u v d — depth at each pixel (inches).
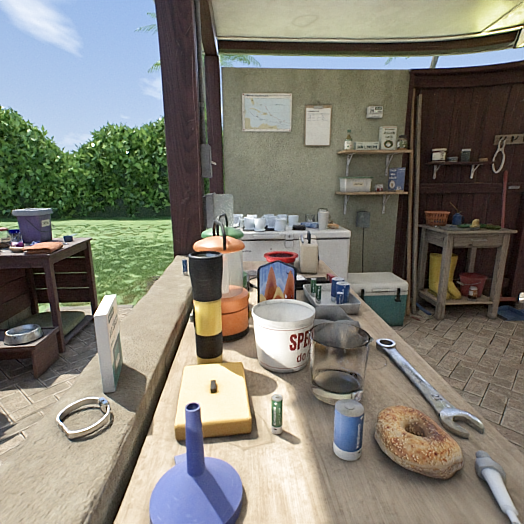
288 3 93.36
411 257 138.48
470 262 136.75
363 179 118.39
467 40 121.37
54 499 13.38
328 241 105.89
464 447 17.08
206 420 17.42
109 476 14.21
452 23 110.34
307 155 123.16
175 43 47.61
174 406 20.00
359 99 120.07
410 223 126.21
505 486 15.37
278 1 92.34
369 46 119.28
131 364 22.36
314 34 112.48
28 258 95.68
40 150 441.24
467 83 123.33
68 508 12.99
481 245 119.40
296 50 118.08
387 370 23.68
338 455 16.30
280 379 22.60
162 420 18.85
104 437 16.04
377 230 131.32
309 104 119.30
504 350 103.89
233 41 115.97
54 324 100.04
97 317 18.29
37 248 94.77
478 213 136.19
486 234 118.60
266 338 22.81
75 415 17.53
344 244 106.47
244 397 19.20
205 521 12.68
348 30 110.01
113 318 20.21
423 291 136.21
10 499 13.72
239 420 17.52
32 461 15.05
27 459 15.18
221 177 121.97
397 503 14.18
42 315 119.05
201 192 52.55
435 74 120.81
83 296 126.12
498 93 126.40
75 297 126.00
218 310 23.25
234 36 113.49
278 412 17.47
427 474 15.14
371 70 118.27
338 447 16.22
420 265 135.76
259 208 126.28
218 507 13.07
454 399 20.63
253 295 38.75
